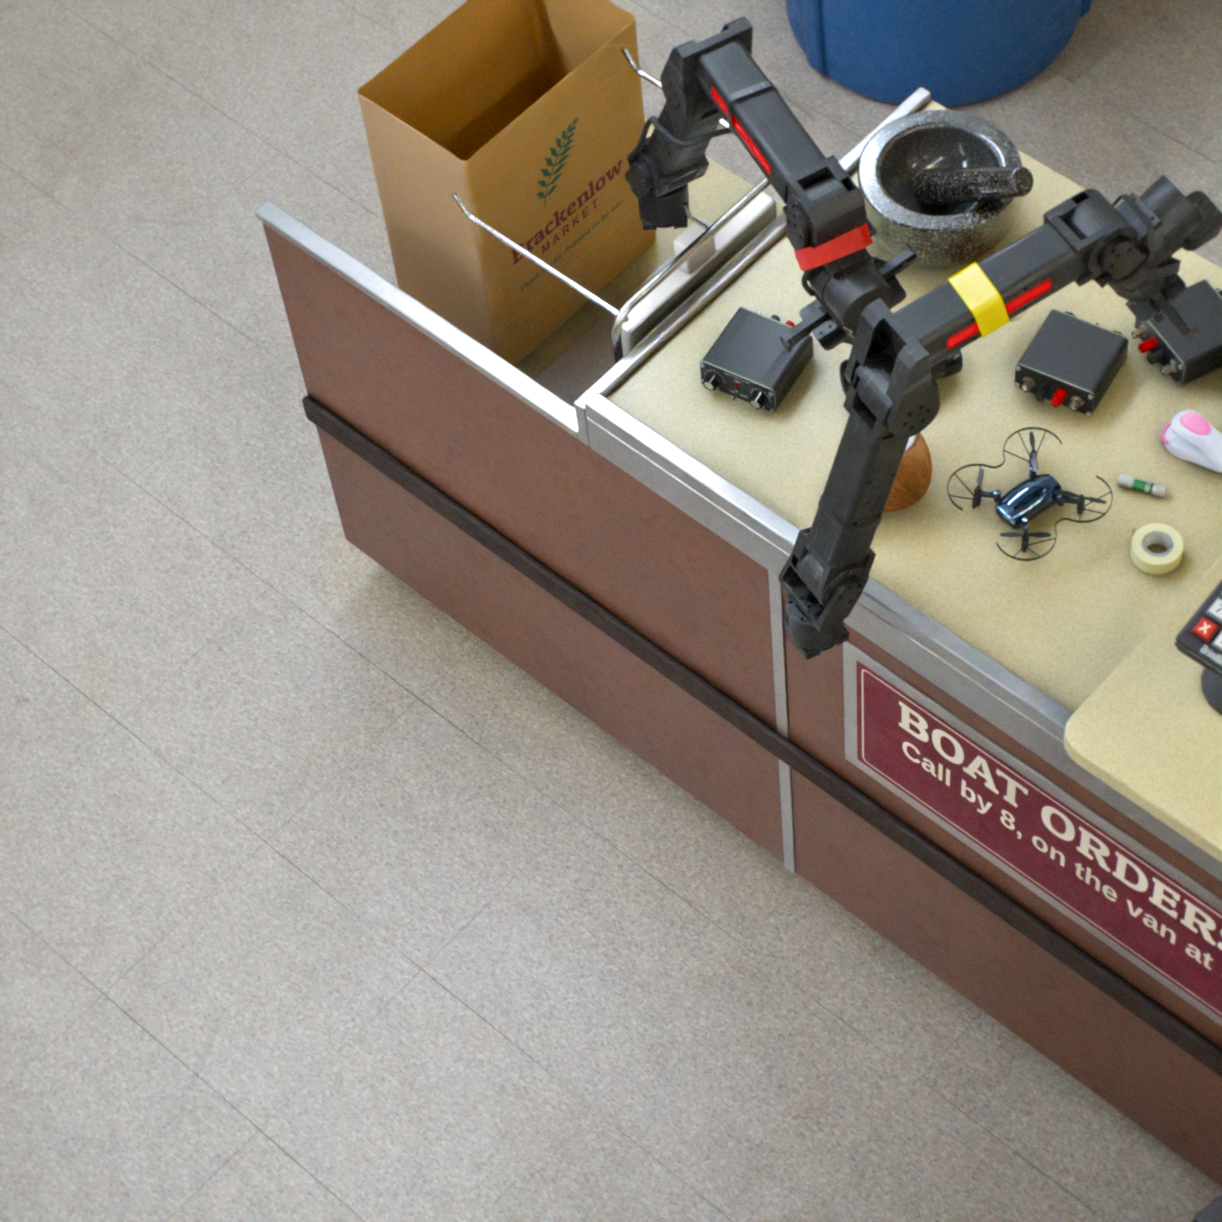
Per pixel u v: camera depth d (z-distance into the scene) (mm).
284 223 3624
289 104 4854
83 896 4052
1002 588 3196
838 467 2986
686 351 3408
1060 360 3309
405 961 3962
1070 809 3181
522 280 3769
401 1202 3771
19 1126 3867
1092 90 4747
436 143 3789
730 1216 3729
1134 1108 3623
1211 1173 3592
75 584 4346
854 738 3452
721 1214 3732
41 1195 3811
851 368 2908
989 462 3291
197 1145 3834
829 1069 3832
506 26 3765
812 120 4754
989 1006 3727
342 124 4821
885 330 2891
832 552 3041
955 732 3251
